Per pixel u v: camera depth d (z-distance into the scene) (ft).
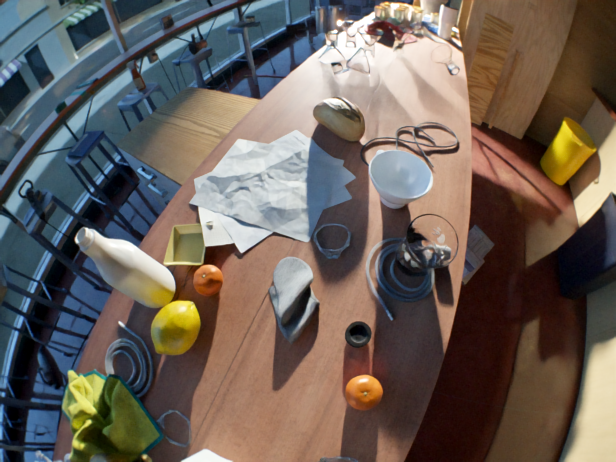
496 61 5.500
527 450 2.795
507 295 4.624
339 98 1.847
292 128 2.031
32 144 2.859
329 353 1.204
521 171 6.422
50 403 3.302
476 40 5.418
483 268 4.978
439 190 1.669
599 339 3.192
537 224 5.458
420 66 2.696
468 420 3.477
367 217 1.578
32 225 3.073
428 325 1.241
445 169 1.767
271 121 2.097
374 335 1.237
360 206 1.620
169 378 1.132
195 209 1.665
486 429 3.305
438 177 1.728
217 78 8.957
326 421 1.035
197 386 1.119
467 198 1.631
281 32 11.215
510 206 5.766
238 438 0.989
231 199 1.674
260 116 2.147
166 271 1.322
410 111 2.138
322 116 1.814
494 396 3.624
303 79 2.476
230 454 0.941
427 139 1.936
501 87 6.219
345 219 1.576
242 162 1.850
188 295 1.370
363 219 1.572
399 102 2.214
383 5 3.818
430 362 1.144
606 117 3.751
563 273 4.537
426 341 1.200
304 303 1.313
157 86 5.002
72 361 4.037
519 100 6.167
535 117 6.576
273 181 1.732
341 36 3.265
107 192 6.361
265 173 1.774
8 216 3.003
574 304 4.249
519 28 4.225
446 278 1.361
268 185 1.717
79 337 4.371
